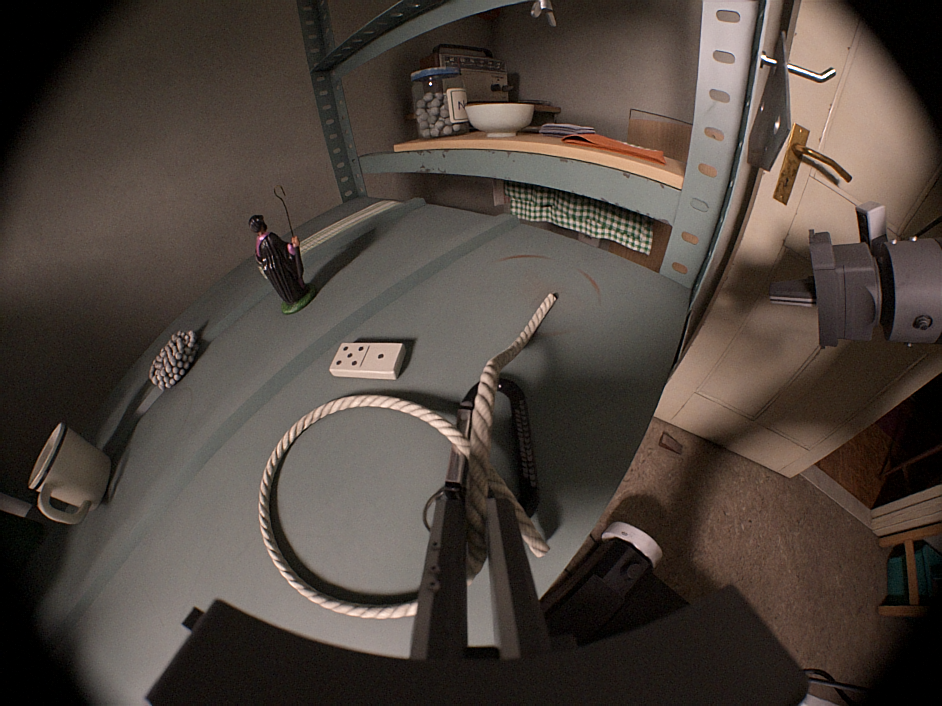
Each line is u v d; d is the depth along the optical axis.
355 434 0.145
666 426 0.928
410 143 0.319
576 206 0.417
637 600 0.451
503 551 0.059
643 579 0.473
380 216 0.339
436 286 0.227
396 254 0.274
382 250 0.285
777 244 0.333
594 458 0.126
